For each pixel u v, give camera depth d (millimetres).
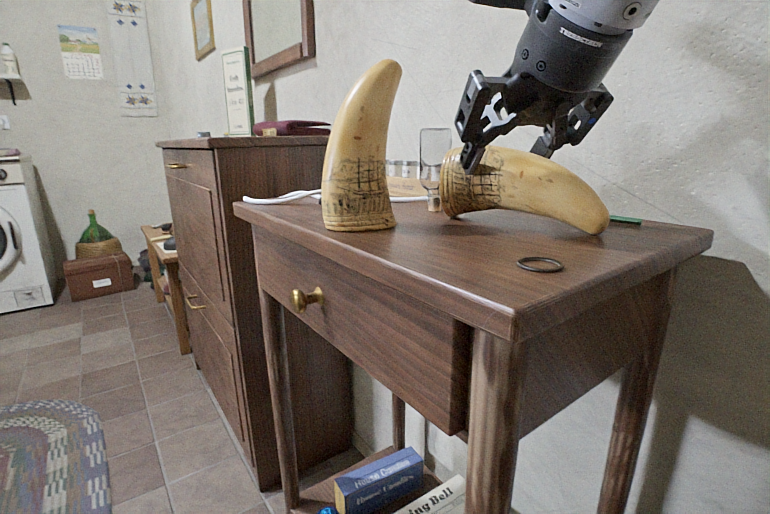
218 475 1106
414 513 704
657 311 413
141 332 1960
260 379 980
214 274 985
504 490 287
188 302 1207
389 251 332
